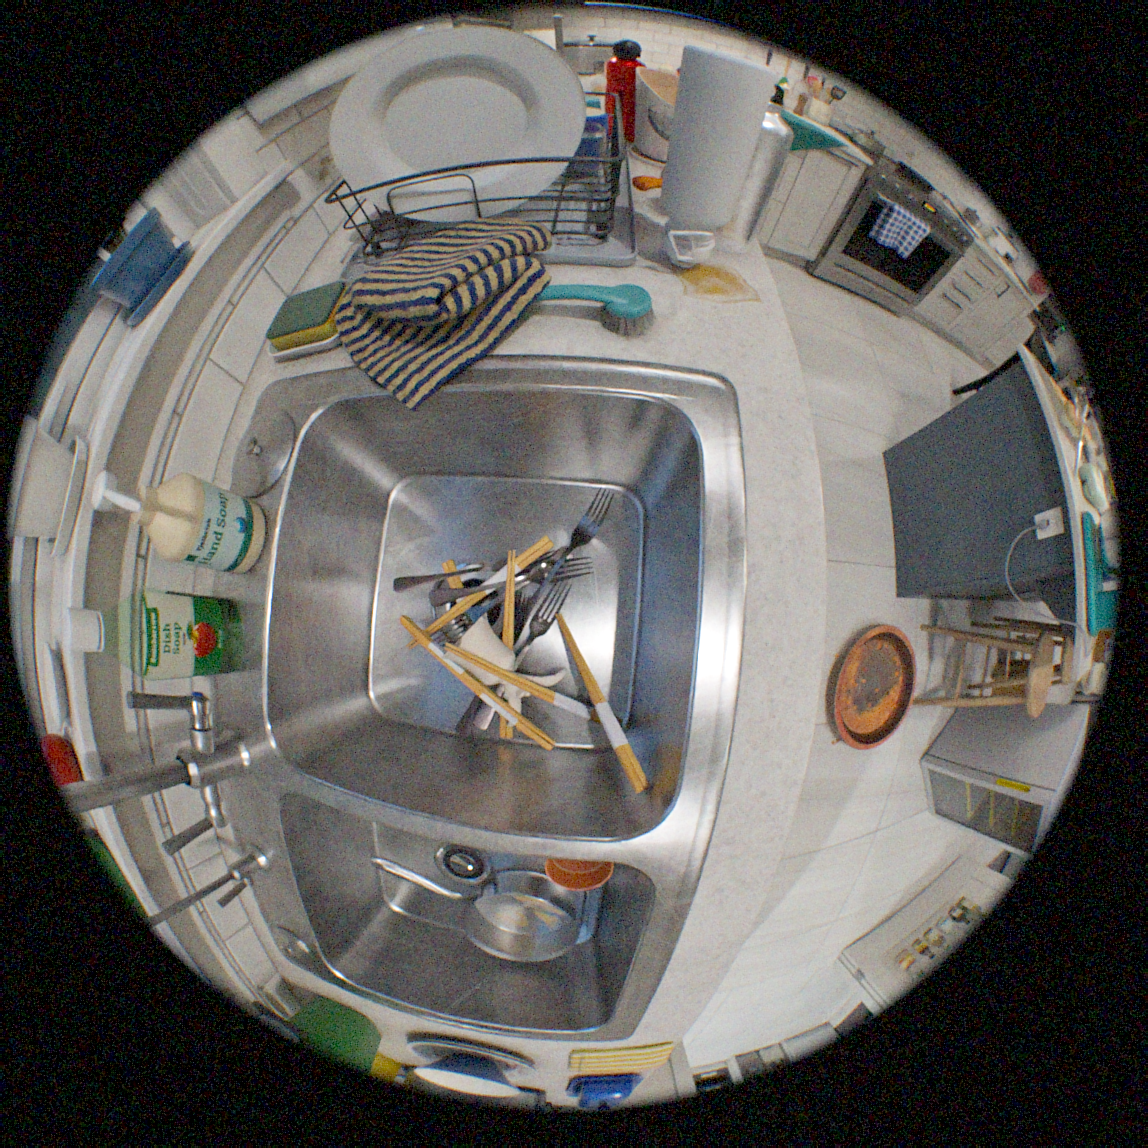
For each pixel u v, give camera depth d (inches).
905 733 41.10
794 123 20.39
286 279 12.83
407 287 9.75
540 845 9.60
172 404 8.53
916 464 39.96
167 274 5.00
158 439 8.23
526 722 15.73
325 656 14.49
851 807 39.80
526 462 17.50
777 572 10.78
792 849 39.41
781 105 4.36
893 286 45.06
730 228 11.50
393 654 18.13
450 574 17.58
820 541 10.87
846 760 41.37
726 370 11.91
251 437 11.02
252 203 7.04
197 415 10.24
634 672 17.57
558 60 4.22
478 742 16.79
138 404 6.70
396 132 7.16
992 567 24.86
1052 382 11.25
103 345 4.68
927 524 38.10
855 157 21.41
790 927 35.77
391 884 15.82
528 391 12.01
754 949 35.35
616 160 8.09
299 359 12.81
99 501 4.29
